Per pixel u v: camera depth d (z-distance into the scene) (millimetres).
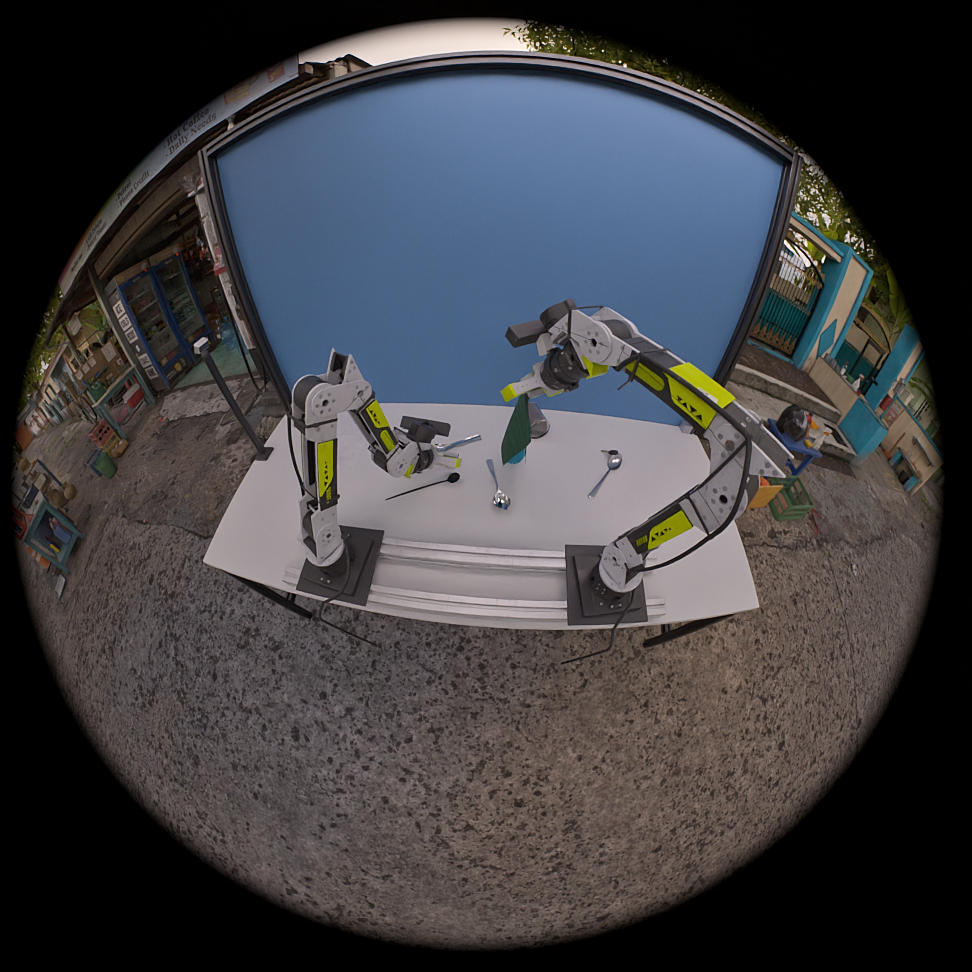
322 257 608
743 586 585
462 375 938
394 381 972
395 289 706
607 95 210
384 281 685
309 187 428
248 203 416
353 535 651
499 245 593
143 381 2640
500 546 703
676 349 742
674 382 257
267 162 329
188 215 2076
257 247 542
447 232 571
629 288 629
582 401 968
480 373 926
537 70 184
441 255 624
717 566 632
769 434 213
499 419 981
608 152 342
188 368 3225
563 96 238
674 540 692
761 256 407
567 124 302
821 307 1692
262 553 676
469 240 587
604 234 525
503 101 270
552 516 751
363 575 607
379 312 765
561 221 519
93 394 1563
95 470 1737
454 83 229
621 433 945
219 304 3536
